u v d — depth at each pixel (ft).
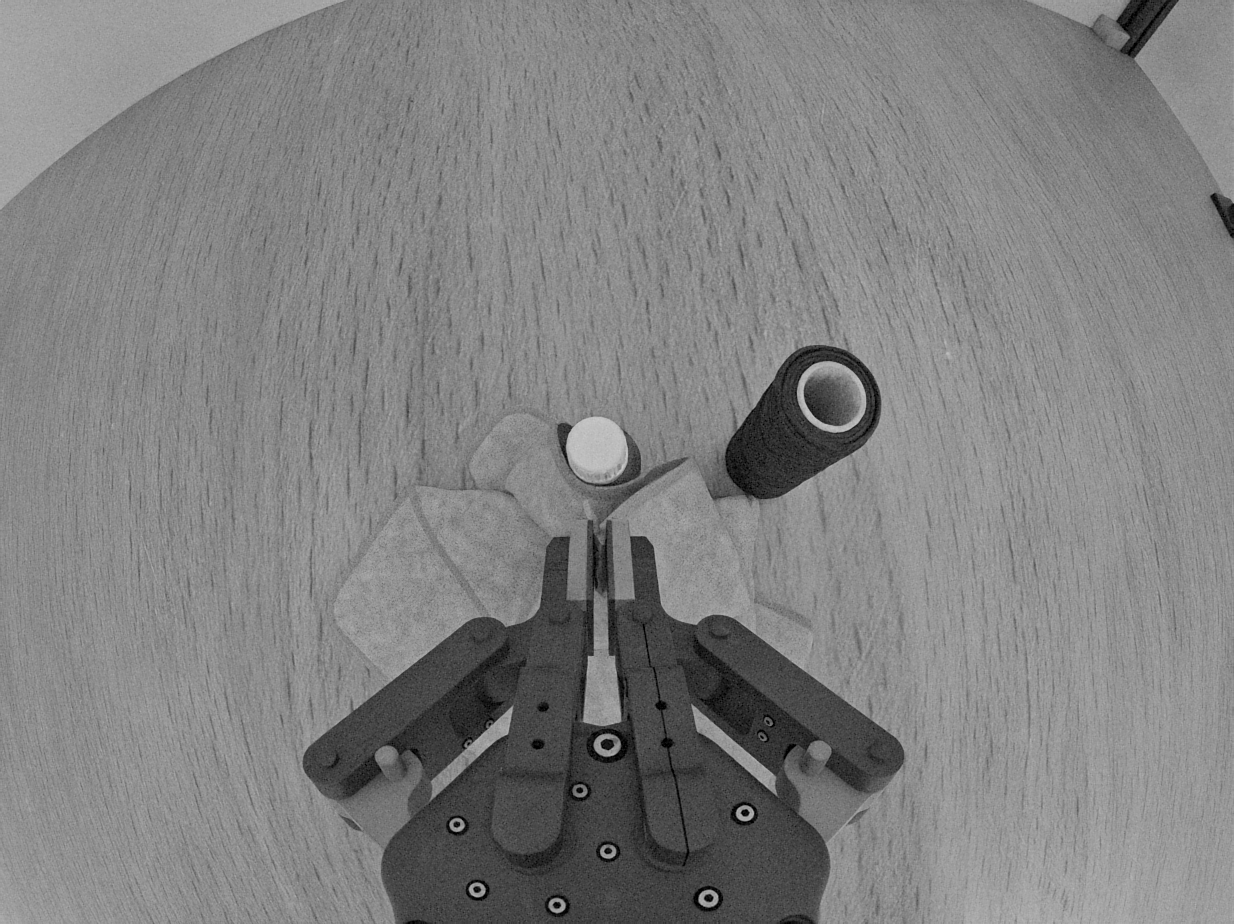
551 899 0.252
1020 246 1.020
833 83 1.110
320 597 0.898
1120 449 0.926
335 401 0.965
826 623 0.880
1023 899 0.742
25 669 0.853
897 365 0.963
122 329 1.022
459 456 0.942
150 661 0.871
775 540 0.908
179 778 0.822
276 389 0.974
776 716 0.373
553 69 1.120
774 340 0.973
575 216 1.028
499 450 0.924
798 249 1.010
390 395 0.965
